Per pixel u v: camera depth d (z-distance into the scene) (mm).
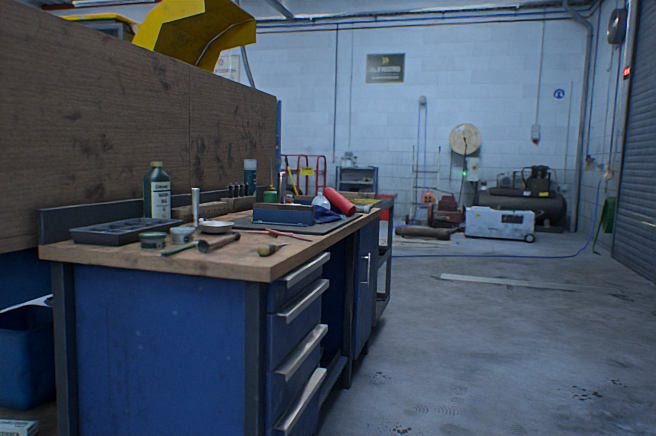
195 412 1308
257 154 2730
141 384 1347
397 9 8691
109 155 1590
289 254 1284
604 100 6941
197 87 2084
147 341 1326
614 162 6140
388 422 2019
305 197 2233
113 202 1566
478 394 2288
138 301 1319
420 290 4131
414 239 6818
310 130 9568
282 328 1296
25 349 1623
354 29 9118
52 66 1352
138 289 1315
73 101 1432
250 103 2603
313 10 9292
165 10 4607
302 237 1571
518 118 8503
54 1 10625
